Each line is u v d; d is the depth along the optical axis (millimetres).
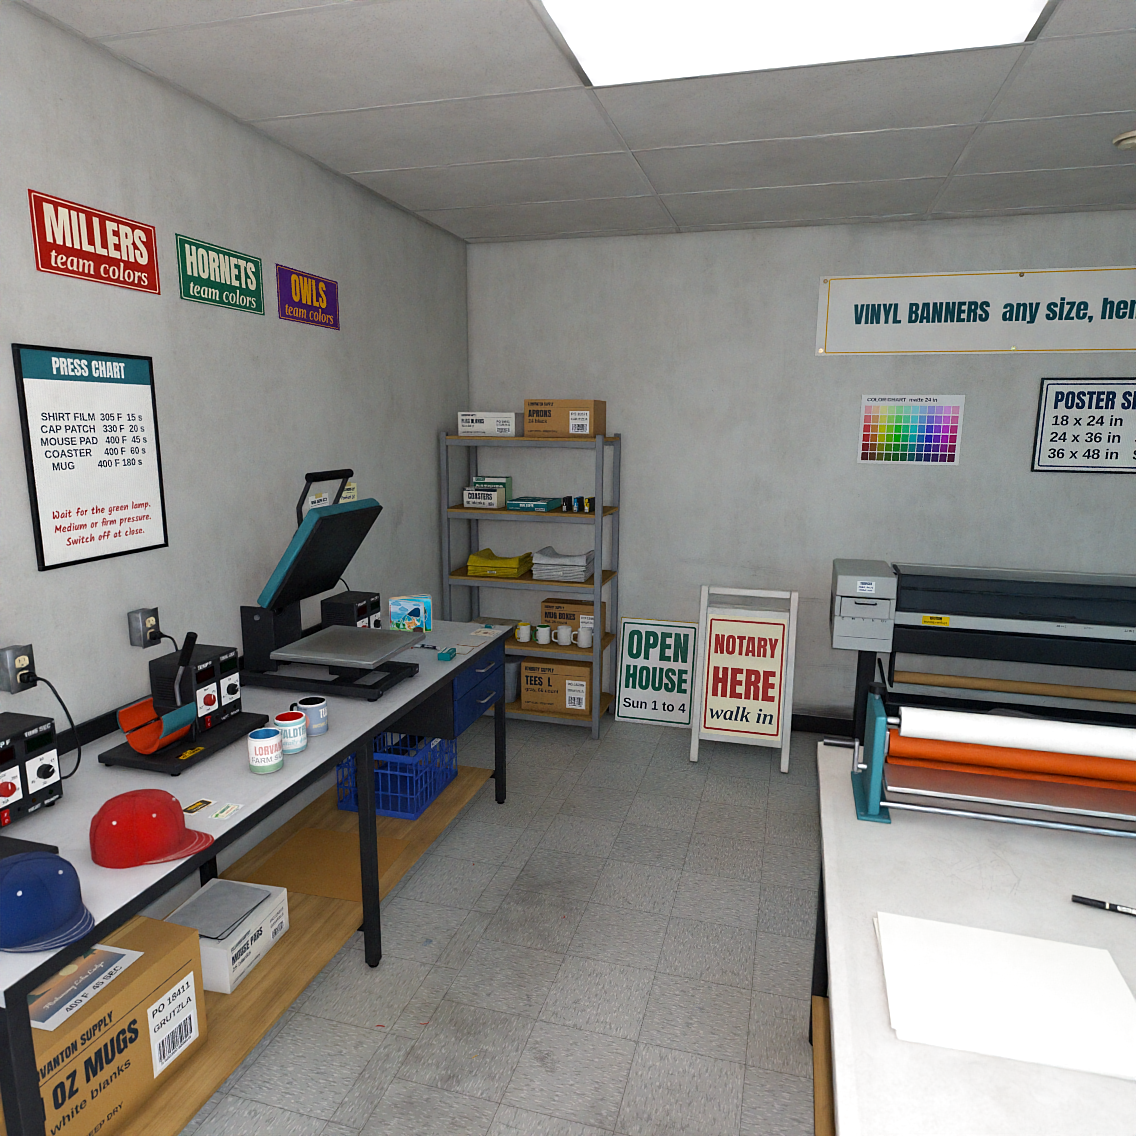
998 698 4257
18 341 2008
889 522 4246
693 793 3795
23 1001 1352
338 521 2579
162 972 1884
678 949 2675
